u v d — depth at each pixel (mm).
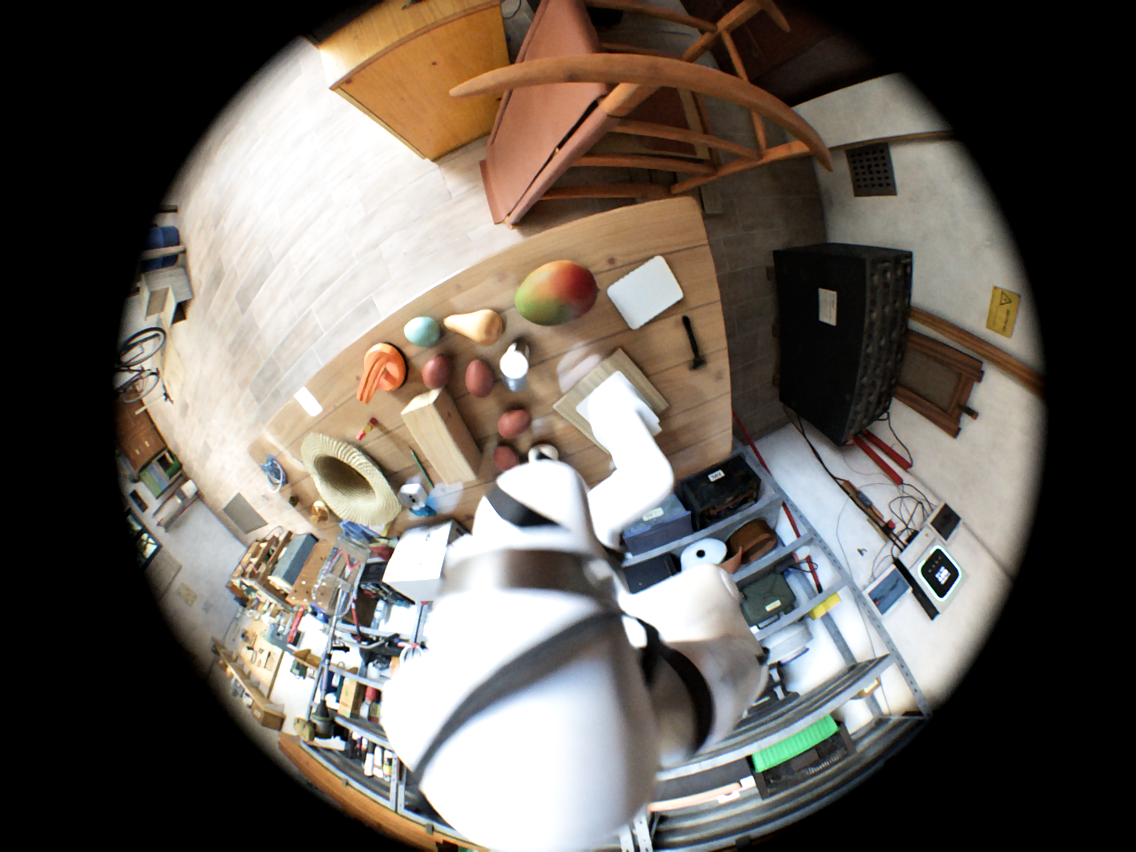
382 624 1347
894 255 537
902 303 657
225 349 840
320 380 478
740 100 174
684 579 223
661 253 460
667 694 71
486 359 528
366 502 599
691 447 711
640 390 594
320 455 482
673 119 439
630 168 872
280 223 651
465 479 561
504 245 1034
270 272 765
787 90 452
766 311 1311
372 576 1379
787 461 1525
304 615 1197
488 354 523
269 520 1750
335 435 557
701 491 1266
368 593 1421
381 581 1322
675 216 423
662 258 461
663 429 667
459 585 71
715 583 199
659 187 752
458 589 70
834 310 834
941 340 525
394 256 957
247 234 575
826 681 424
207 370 830
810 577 877
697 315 531
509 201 814
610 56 137
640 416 514
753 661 114
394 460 619
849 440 1009
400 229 899
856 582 700
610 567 81
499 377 550
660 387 607
